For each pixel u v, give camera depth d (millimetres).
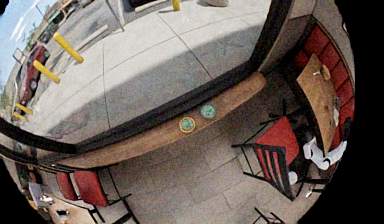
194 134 1112
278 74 1173
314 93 328
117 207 764
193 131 715
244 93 753
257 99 1116
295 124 810
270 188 566
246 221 404
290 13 283
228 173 839
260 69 781
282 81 1113
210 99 792
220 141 1021
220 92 789
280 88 1084
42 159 688
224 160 918
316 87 333
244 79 803
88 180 603
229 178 808
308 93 351
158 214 707
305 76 400
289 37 542
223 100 768
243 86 779
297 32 558
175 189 861
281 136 516
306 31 594
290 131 504
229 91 788
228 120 1100
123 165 1062
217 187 789
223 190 754
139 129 747
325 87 285
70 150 683
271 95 1085
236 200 644
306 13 325
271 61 782
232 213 555
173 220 643
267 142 541
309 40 567
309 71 399
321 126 216
